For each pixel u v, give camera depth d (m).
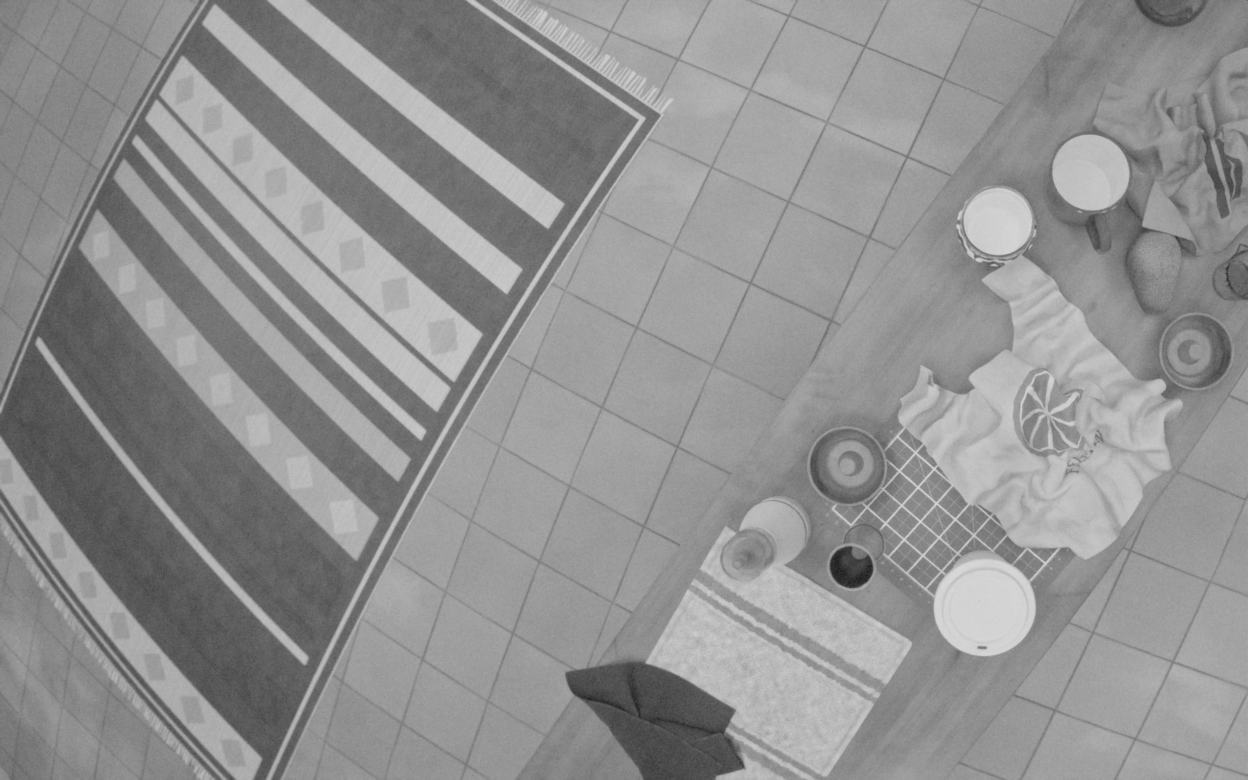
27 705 1.633
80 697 1.654
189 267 1.854
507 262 1.879
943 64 1.970
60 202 1.871
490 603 1.765
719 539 0.861
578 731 0.827
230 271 1.856
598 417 1.839
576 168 1.915
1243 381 1.879
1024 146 0.931
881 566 0.862
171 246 1.861
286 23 1.959
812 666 0.843
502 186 1.905
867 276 1.896
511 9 1.973
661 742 0.816
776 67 1.961
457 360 1.843
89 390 1.792
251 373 1.820
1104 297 0.910
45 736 1.622
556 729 0.826
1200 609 1.804
